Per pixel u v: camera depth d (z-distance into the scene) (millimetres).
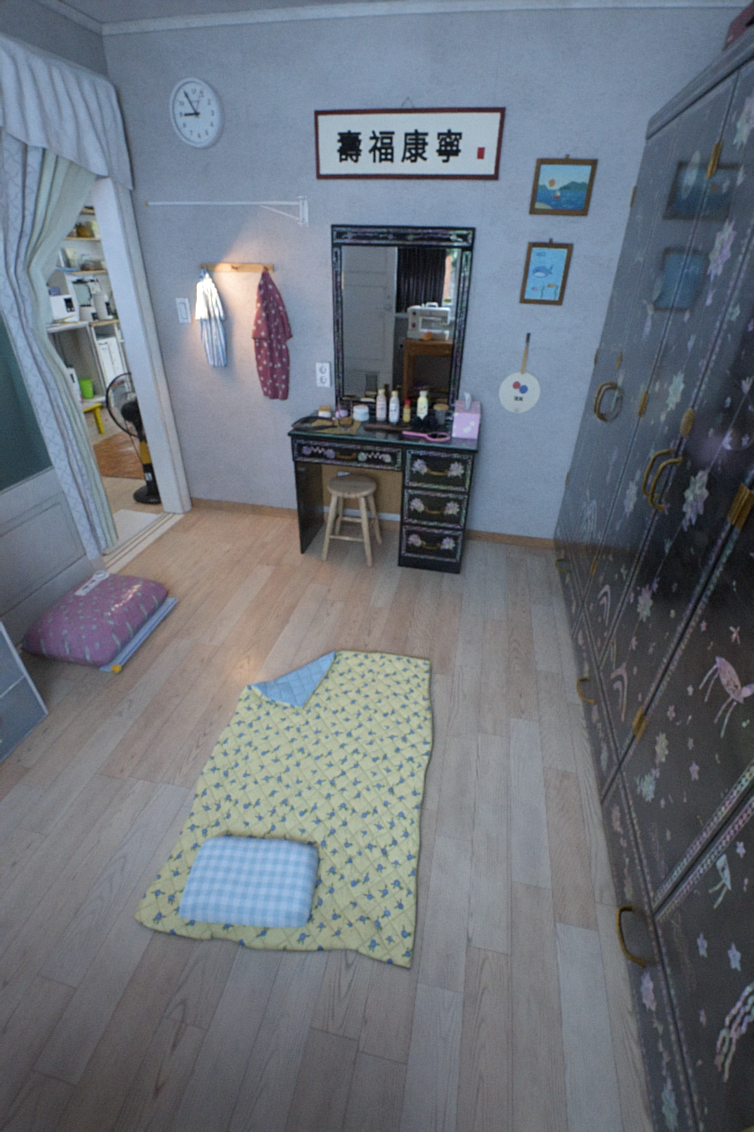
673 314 1344
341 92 1971
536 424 2532
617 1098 977
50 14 1772
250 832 1426
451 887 1325
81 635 1904
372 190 2134
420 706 1832
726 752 837
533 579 2608
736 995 712
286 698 1830
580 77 1806
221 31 1935
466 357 2427
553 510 2763
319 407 2552
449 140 1974
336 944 1180
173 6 1839
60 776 1570
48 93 1733
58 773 1579
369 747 1683
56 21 1801
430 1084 994
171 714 1798
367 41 1870
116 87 2063
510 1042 1053
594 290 2169
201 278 2427
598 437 2026
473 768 1640
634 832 1166
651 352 1493
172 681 1935
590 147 1911
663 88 1775
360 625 2255
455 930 1238
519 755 1687
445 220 2141
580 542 2108
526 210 2063
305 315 2472
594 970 1168
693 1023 807
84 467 2195
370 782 1573
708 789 876
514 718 1822
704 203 1212
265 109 2050
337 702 1851
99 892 1287
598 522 1863
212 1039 1045
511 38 1786
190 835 1403
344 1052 1034
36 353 1896
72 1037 1036
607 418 1920
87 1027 1052
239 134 2115
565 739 1746
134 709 1812
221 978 1139
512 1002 1114
